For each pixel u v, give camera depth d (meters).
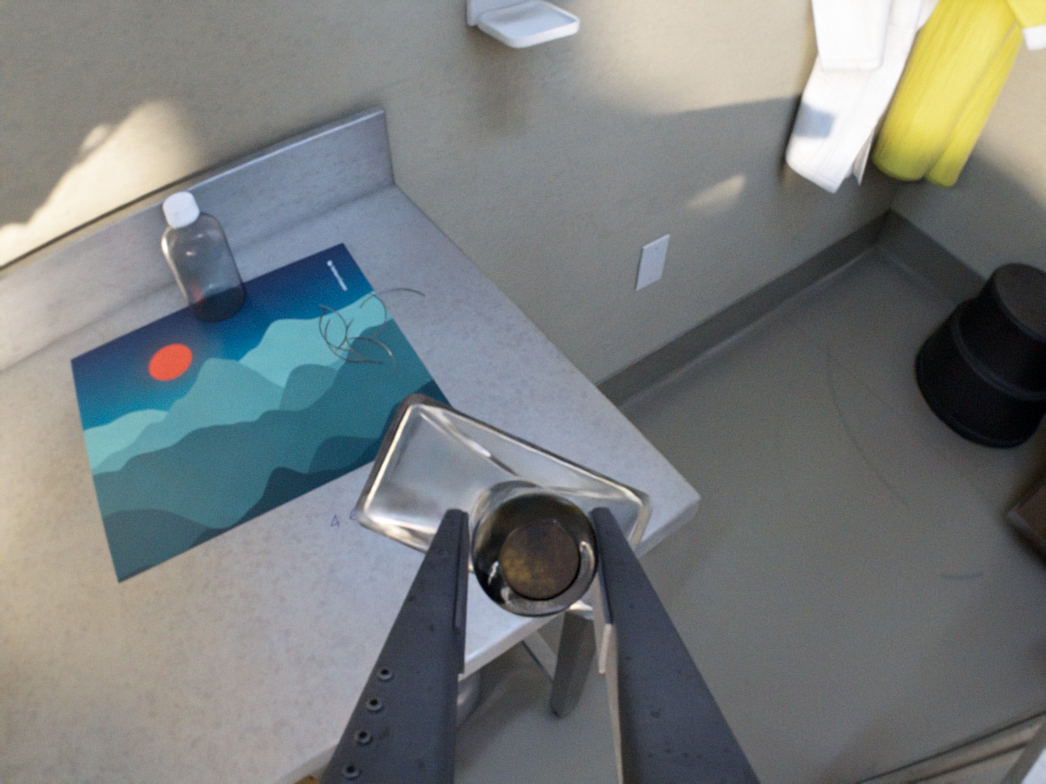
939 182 1.585
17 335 0.622
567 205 1.085
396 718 0.103
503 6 0.750
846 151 1.281
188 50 0.583
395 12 0.690
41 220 0.593
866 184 1.766
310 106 0.709
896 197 1.962
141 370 0.633
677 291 1.500
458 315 0.681
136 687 0.448
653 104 1.042
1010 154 1.569
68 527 0.526
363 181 0.785
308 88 0.692
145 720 0.433
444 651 0.117
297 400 0.614
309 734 0.437
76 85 0.534
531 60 0.846
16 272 0.581
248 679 0.459
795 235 1.691
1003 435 1.589
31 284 0.600
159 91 0.592
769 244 1.630
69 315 0.651
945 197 1.813
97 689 0.443
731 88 1.130
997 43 1.229
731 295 1.688
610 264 1.271
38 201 0.579
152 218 0.647
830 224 1.787
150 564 0.510
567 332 1.339
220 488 0.556
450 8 0.726
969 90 1.335
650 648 0.117
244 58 0.625
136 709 0.437
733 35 1.037
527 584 0.125
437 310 0.685
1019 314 1.436
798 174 1.485
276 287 0.704
